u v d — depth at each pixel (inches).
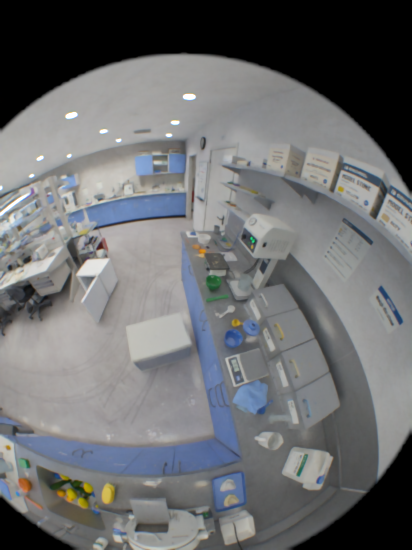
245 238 31.53
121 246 126.85
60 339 69.81
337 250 18.44
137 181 136.43
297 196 23.86
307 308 30.33
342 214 14.13
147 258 113.58
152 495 14.31
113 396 55.75
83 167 99.26
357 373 14.73
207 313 39.80
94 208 134.24
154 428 49.13
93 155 91.27
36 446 18.60
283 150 15.27
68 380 57.01
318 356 23.90
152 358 53.34
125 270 104.75
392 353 7.21
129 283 96.41
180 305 86.14
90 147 65.06
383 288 9.37
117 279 95.81
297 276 32.43
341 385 18.37
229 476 16.97
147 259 112.74
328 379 20.45
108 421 48.81
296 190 21.41
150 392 58.24
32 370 55.86
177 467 22.90
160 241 130.62
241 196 48.89
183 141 100.49
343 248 16.78
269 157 20.15
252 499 12.48
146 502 10.75
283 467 16.16
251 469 17.40
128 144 92.81
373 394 9.53
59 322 76.56
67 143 36.13
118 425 48.38
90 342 70.41
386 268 8.05
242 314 39.84
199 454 29.90
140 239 133.98
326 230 19.71
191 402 56.26
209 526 7.54
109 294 87.01
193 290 60.01
